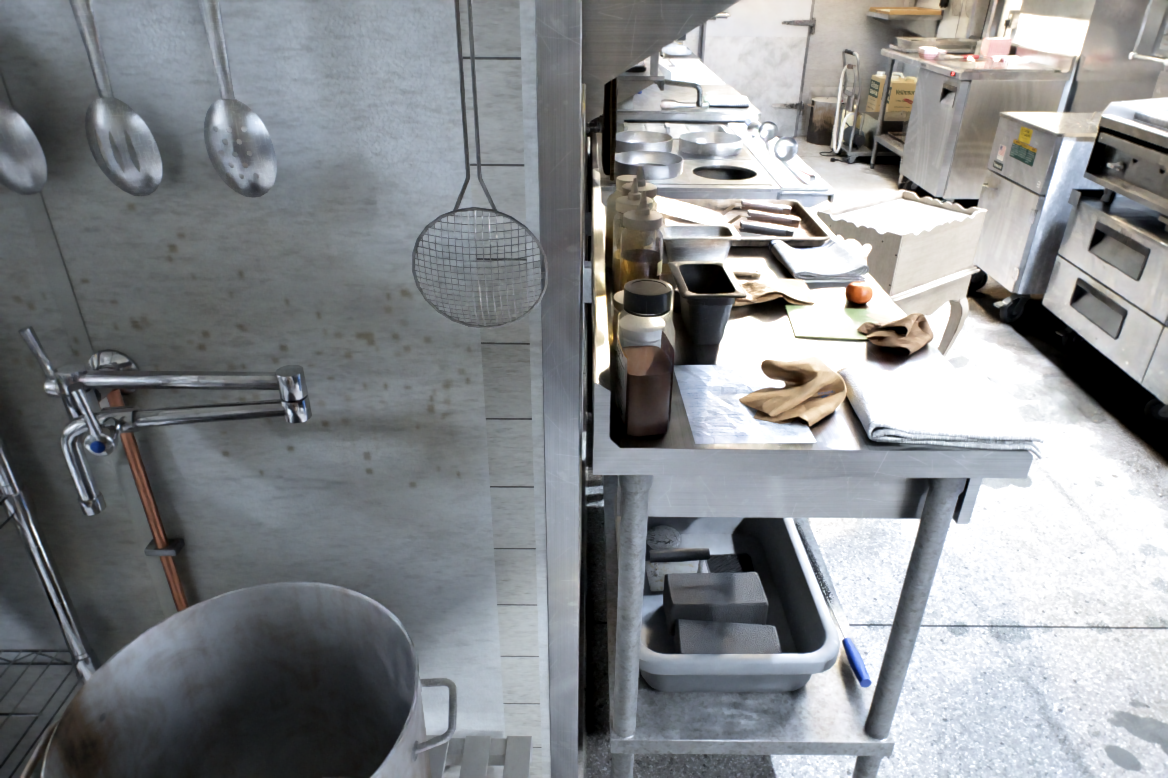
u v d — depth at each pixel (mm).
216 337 954
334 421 1011
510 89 816
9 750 1325
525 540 1106
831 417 1134
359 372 977
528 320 942
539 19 783
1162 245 2730
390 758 771
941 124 5107
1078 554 2258
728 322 1431
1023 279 3569
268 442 1027
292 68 807
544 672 1234
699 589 1606
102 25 788
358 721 1096
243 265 909
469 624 1184
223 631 984
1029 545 2291
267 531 1098
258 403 901
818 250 1760
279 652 1033
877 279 2391
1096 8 4623
